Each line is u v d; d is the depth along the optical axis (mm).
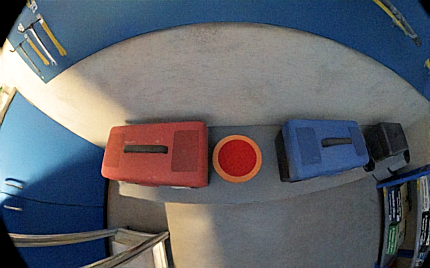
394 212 471
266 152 499
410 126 542
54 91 229
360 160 322
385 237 443
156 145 337
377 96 320
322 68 268
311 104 415
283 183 449
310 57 245
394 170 634
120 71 258
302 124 379
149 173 323
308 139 356
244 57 263
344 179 436
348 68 247
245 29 202
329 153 338
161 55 243
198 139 360
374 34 121
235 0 139
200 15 162
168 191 441
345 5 101
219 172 416
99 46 165
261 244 703
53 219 250
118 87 306
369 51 164
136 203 810
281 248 678
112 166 325
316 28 164
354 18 115
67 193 410
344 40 167
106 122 472
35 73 118
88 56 187
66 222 331
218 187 450
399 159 436
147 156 342
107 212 753
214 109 446
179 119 494
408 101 281
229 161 427
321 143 349
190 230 751
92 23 116
